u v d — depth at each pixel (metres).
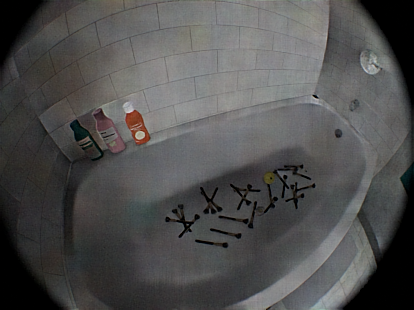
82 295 0.124
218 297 0.238
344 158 0.626
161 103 0.530
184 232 0.590
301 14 0.359
